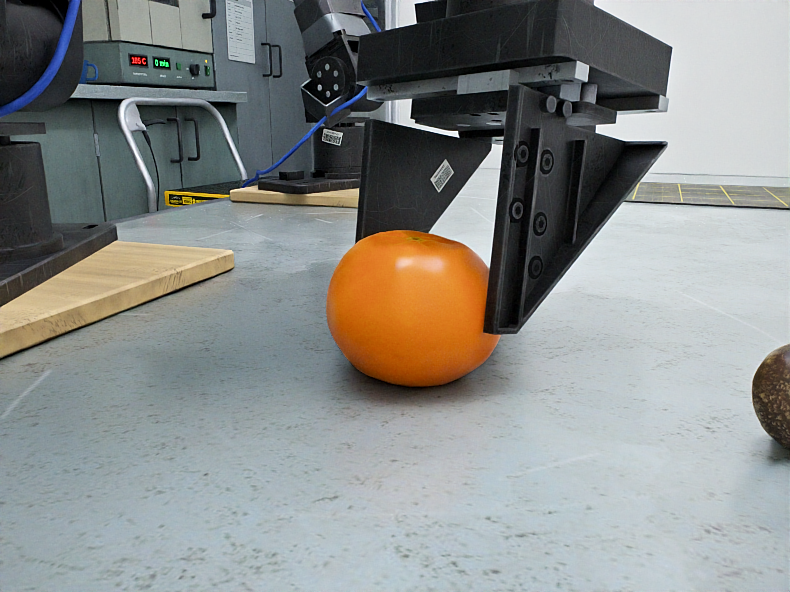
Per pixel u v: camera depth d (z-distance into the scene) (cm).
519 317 22.4
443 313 21.5
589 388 23.8
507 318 22.6
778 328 30.4
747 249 47.9
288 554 14.8
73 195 179.9
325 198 68.3
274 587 13.8
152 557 14.7
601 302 34.5
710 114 102.2
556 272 23.3
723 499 17.0
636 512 16.4
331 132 72.7
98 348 27.7
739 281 38.9
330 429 20.7
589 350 27.6
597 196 24.9
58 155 173.9
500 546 15.1
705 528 15.8
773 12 96.2
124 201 198.8
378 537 15.4
